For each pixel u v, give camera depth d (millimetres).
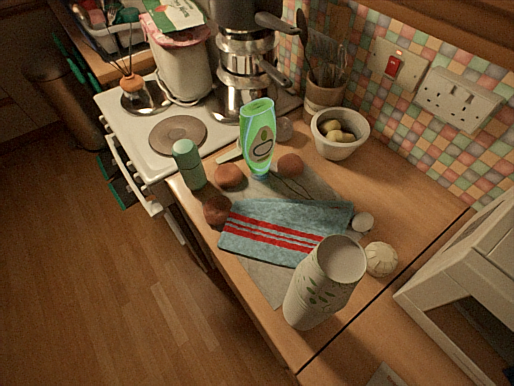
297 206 665
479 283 352
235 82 799
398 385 484
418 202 702
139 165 786
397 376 491
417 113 684
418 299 481
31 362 1268
